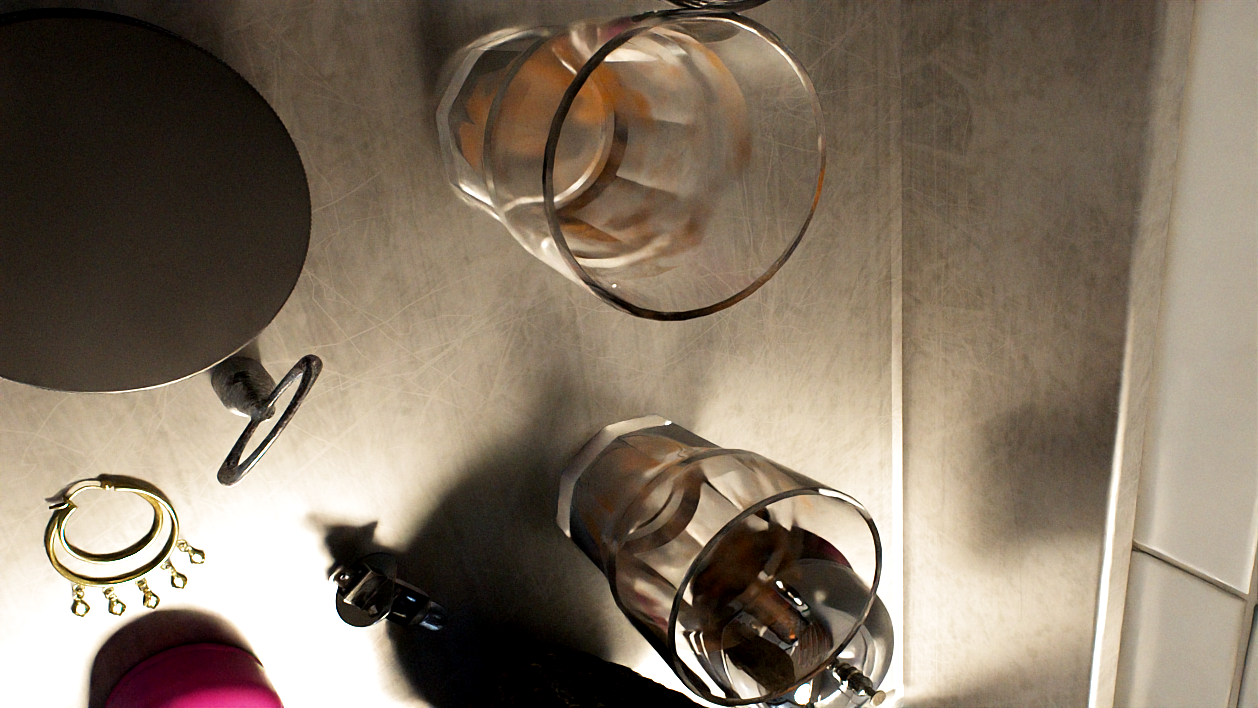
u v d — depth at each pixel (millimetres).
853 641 388
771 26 340
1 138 216
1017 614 411
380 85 287
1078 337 343
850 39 357
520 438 347
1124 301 323
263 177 243
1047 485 375
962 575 431
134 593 302
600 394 356
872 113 372
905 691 494
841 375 408
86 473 284
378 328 310
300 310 297
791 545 347
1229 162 301
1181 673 376
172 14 257
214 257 244
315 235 292
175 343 246
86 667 302
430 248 309
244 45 267
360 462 322
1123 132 305
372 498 328
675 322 361
